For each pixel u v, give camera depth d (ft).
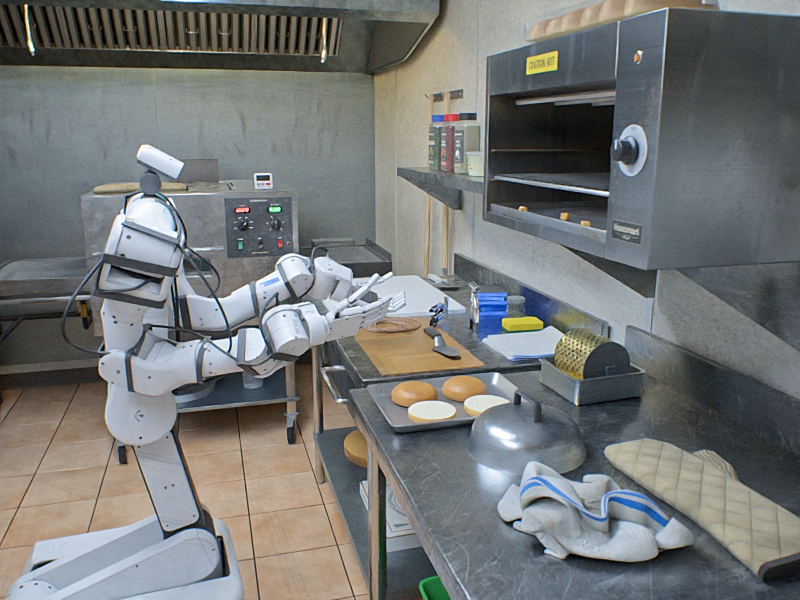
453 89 9.767
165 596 5.555
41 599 5.429
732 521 3.309
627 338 5.845
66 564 5.829
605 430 4.551
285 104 13.729
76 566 5.864
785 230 3.427
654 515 3.314
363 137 14.303
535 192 5.187
